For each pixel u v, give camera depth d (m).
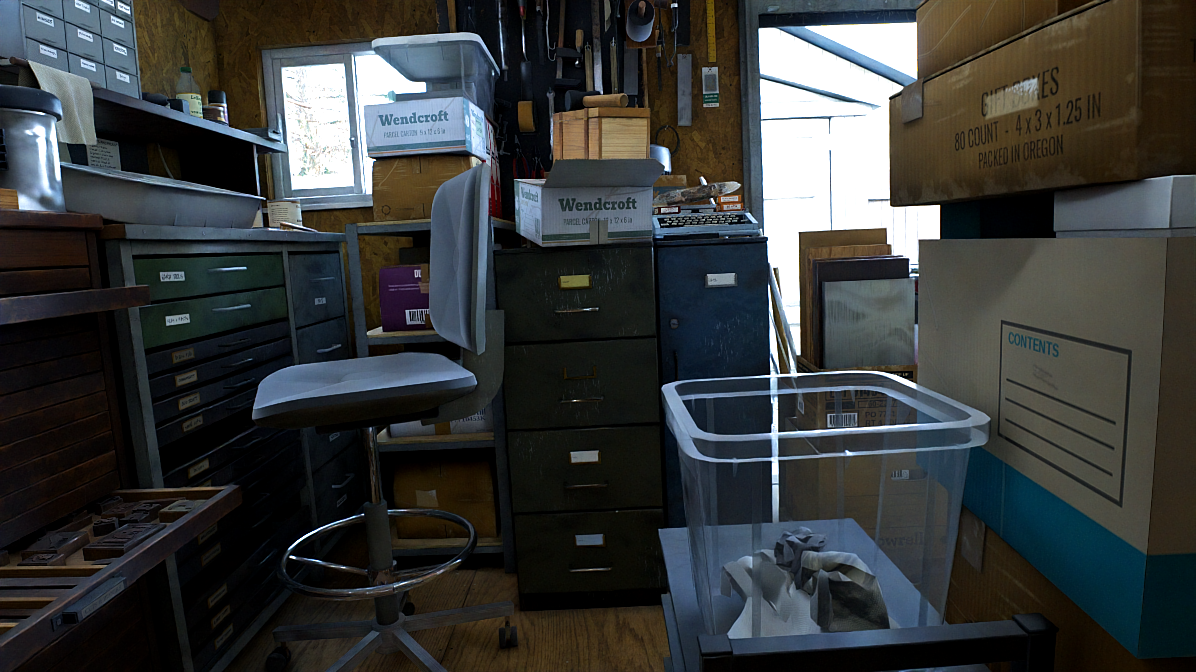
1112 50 0.431
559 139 1.936
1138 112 0.417
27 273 1.085
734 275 1.793
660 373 1.849
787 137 4.012
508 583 2.032
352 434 2.431
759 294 1.802
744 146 2.654
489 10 2.583
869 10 2.550
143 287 1.214
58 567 0.949
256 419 1.253
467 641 1.732
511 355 1.757
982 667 0.665
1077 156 0.472
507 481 2.060
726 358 1.824
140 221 1.382
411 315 2.044
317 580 2.091
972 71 0.592
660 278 1.797
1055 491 0.521
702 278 1.797
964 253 0.671
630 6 2.199
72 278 1.184
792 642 0.565
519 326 1.747
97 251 1.284
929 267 0.764
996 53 0.556
